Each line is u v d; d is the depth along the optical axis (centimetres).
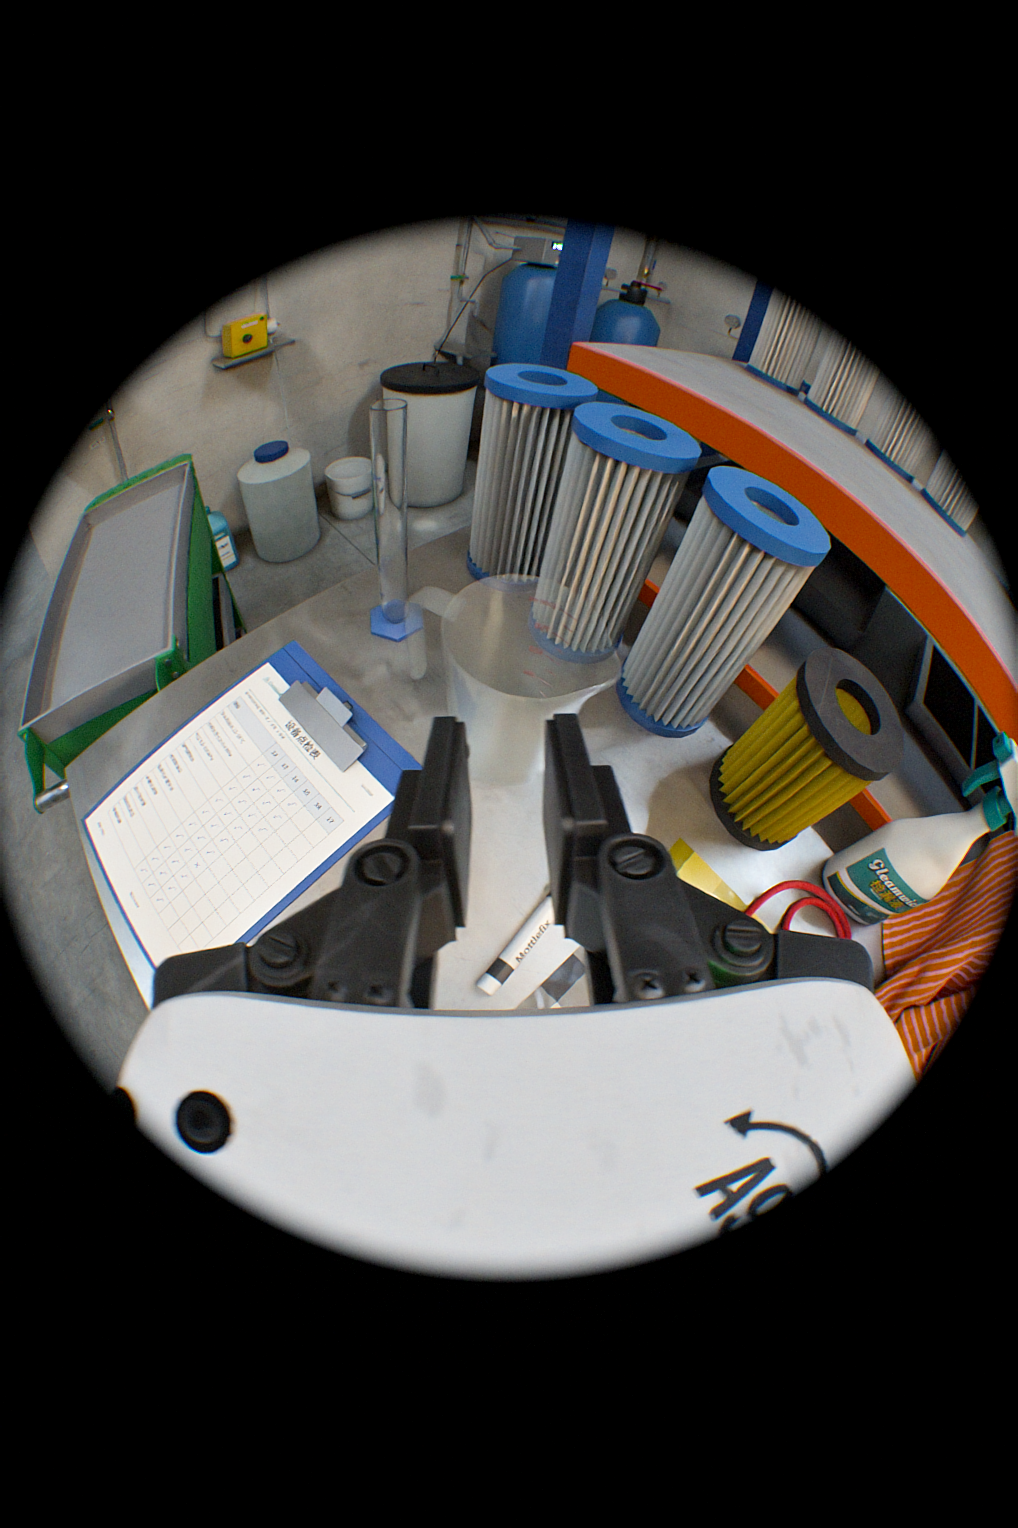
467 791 11.1
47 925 89.5
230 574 168.3
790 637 58.1
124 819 35.4
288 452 144.6
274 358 125.2
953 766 50.5
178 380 101.9
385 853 7.6
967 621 26.8
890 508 33.9
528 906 38.0
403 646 49.5
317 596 51.9
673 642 39.9
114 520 77.8
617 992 5.8
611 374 42.1
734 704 51.5
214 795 38.3
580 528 38.2
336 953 5.9
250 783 39.5
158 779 38.0
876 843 34.3
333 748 41.9
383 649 49.0
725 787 43.2
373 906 6.6
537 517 46.7
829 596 65.5
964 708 56.0
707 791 45.4
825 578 68.3
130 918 31.1
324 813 39.2
